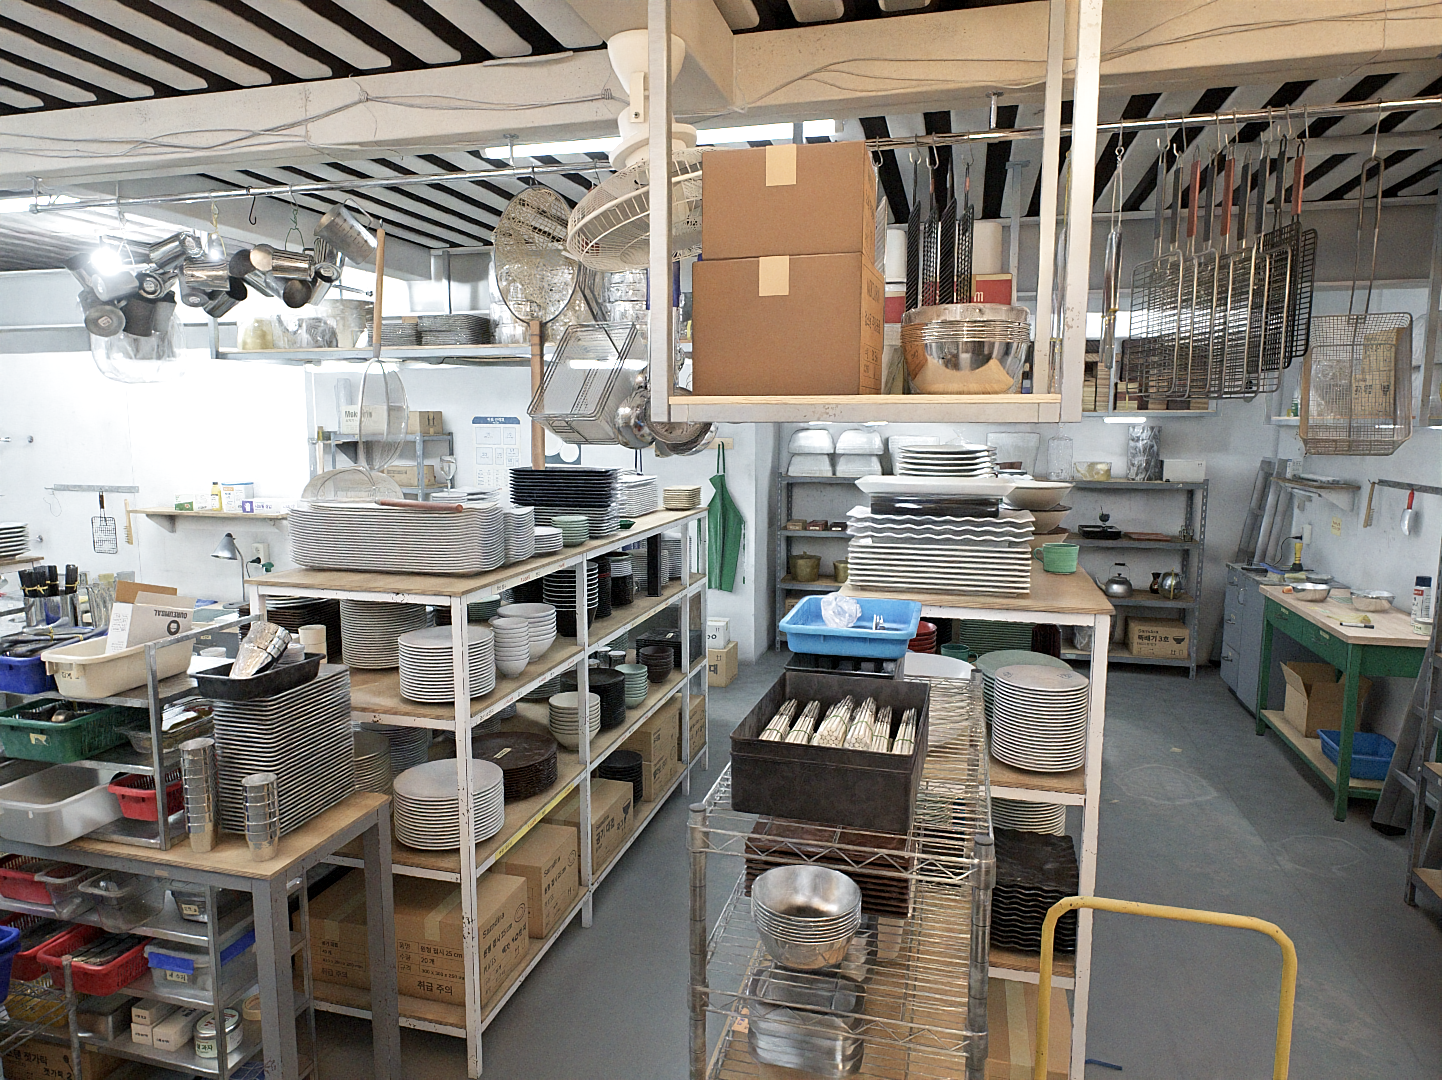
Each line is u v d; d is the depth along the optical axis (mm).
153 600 2205
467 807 2476
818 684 1636
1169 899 3552
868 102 2188
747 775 1315
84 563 5228
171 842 2129
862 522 2241
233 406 4831
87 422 5098
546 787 3007
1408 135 2949
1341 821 4241
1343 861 3859
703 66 1977
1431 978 3051
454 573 2601
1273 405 6609
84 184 3033
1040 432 7044
